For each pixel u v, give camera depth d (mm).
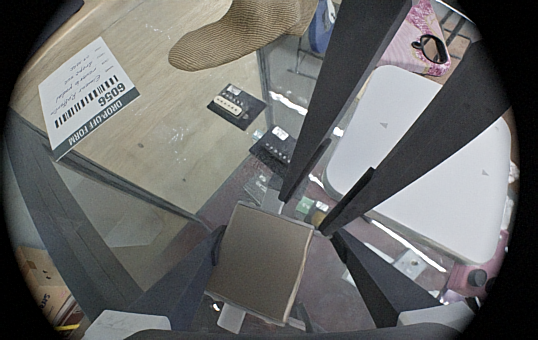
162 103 507
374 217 130
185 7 406
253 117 469
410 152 60
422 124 55
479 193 118
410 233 121
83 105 206
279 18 201
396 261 530
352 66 60
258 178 955
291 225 116
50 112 210
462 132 50
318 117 71
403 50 176
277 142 441
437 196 121
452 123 51
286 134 446
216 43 211
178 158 671
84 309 144
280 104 1332
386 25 51
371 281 77
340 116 74
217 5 458
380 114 144
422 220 117
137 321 56
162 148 592
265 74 733
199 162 773
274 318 101
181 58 206
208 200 990
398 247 832
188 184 800
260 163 1026
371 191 71
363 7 52
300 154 81
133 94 202
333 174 132
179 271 87
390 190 67
